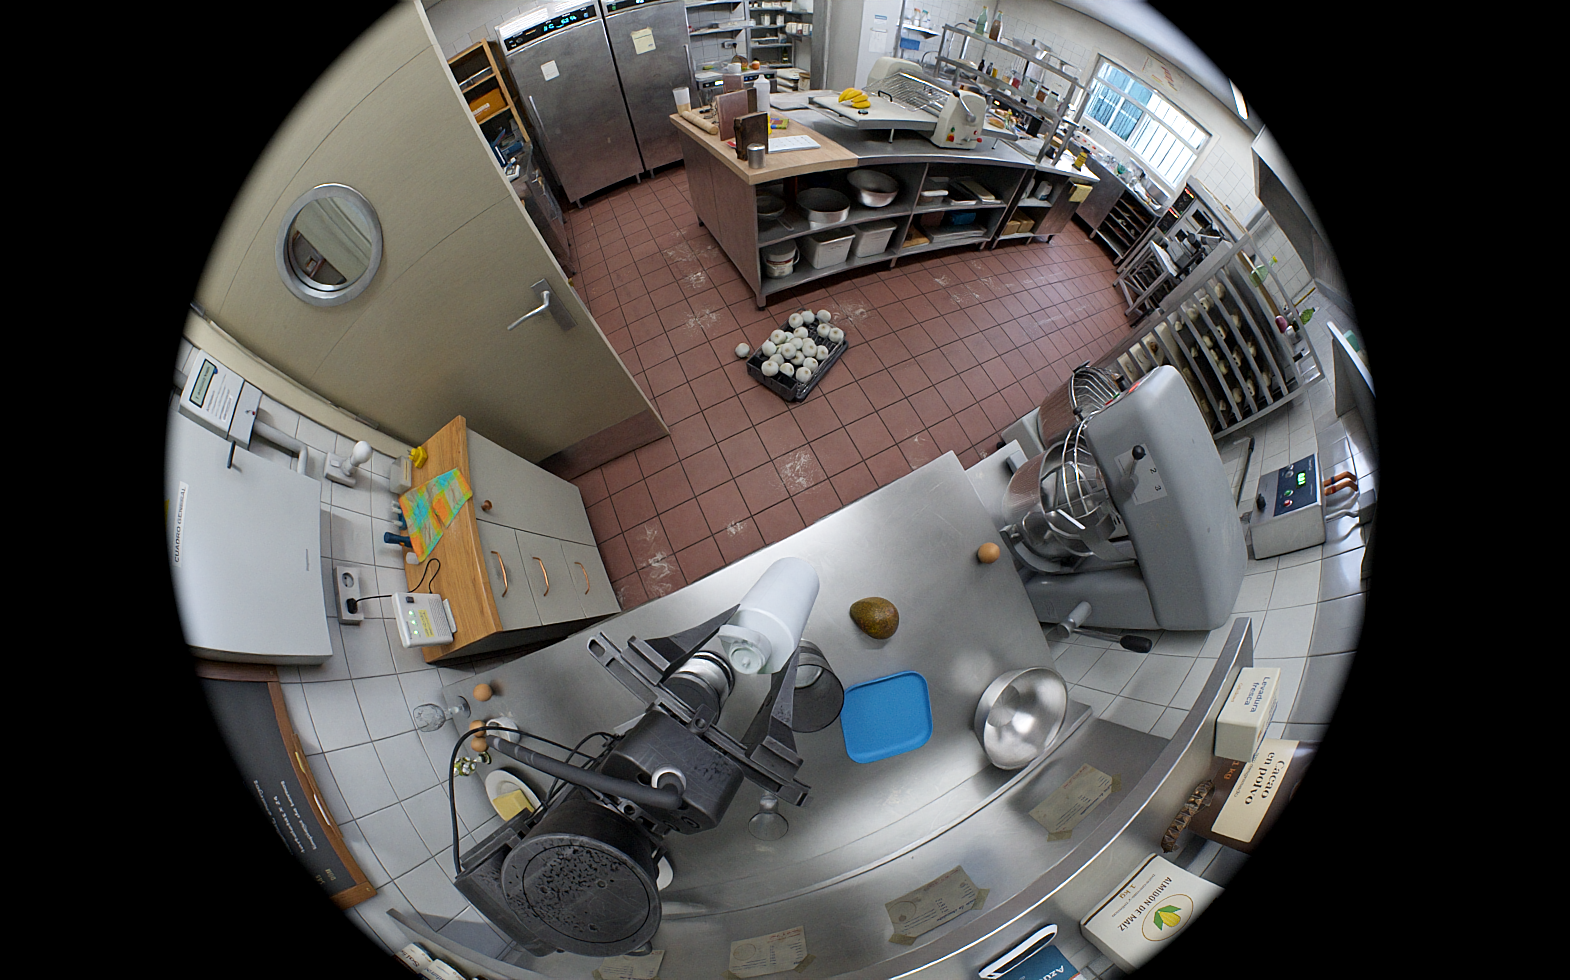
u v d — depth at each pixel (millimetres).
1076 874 87
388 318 453
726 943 267
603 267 2076
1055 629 881
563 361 947
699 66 1769
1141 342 1005
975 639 601
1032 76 1491
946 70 2091
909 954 92
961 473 695
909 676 586
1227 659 128
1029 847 262
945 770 525
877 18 1247
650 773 87
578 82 1211
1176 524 365
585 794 119
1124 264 2042
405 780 302
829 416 1715
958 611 619
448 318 581
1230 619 279
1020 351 1839
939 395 1745
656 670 187
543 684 583
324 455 426
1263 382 404
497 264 552
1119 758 295
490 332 701
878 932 230
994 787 442
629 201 2334
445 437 747
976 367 1797
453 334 629
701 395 1758
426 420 792
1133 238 1800
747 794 526
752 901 374
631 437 1555
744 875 459
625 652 188
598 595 1251
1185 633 391
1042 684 530
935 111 1113
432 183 293
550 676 589
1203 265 607
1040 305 1966
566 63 1005
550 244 1748
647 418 1474
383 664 436
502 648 898
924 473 696
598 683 589
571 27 726
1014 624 605
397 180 229
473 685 570
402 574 630
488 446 911
